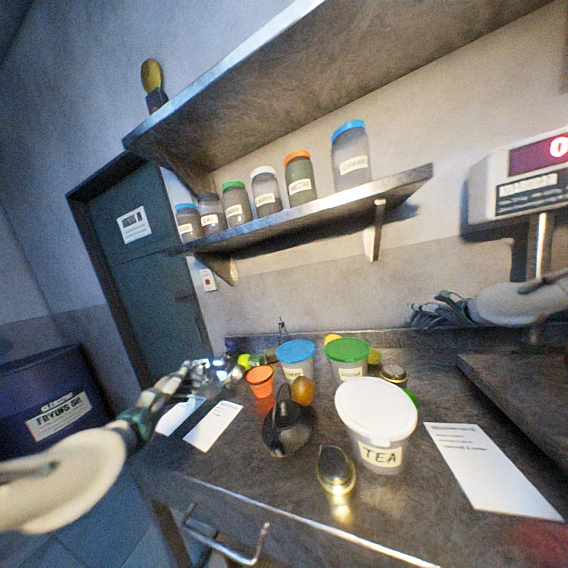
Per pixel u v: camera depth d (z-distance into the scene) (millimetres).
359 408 338
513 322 292
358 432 299
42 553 922
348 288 721
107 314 1379
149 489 497
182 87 754
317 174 661
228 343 881
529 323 280
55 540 964
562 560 205
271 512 299
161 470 405
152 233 1120
